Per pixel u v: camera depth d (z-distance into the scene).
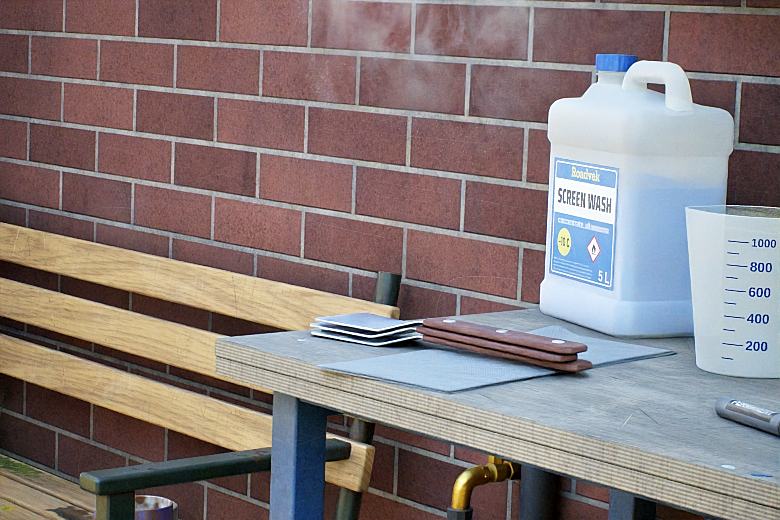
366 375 1.762
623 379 1.796
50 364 3.166
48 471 3.422
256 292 2.781
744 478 1.429
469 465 2.579
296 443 1.929
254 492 2.952
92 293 3.279
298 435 1.929
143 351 2.973
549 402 1.676
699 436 1.560
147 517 2.579
